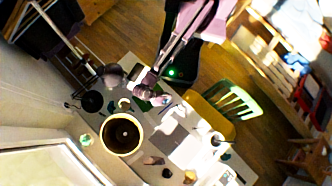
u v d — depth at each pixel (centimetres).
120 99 122.5
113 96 123.1
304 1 141.5
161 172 112.7
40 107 71.6
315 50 149.4
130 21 214.6
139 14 215.8
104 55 208.4
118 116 103.2
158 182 111.6
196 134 115.5
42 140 71.1
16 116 59.4
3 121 54.4
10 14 66.5
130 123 113.8
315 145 126.8
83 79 204.8
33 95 74.9
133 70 124.5
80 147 103.2
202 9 88.1
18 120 62.3
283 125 180.7
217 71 197.3
